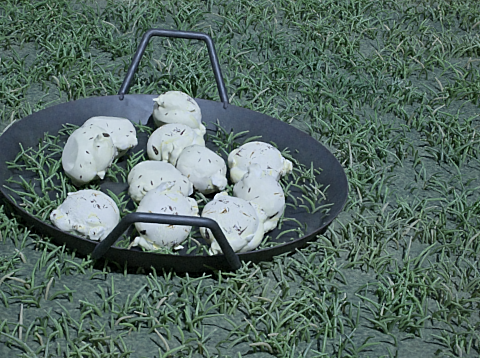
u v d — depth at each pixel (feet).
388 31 6.694
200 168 4.817
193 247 4.542
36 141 5.159
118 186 4.941
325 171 5.107
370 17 6.843
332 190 4.987
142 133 5.374
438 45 6.528
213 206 4.531
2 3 6.504
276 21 6.659
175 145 4.899
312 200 4.997
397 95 6.013
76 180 4.829
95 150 4.783
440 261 4.579
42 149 5.042
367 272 4.585
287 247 4.508
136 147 5.253
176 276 4.335
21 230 4.582
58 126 5.264
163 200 4.452
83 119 5.344
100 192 4.551
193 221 4.081
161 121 5.258
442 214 5.001
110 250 4.357
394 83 6.031
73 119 5.317
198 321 4.160
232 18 6.547
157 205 4.442
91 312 4.150
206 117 5.465
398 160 5.367
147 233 4.457
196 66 6.023
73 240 4.403
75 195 4.514
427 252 4.618
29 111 5.429
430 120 5.675
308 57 6.320
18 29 6.268
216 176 4.834
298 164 5.185
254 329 4.091
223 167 4.895
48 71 5.801
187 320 4.178
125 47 6.137
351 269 4.597
